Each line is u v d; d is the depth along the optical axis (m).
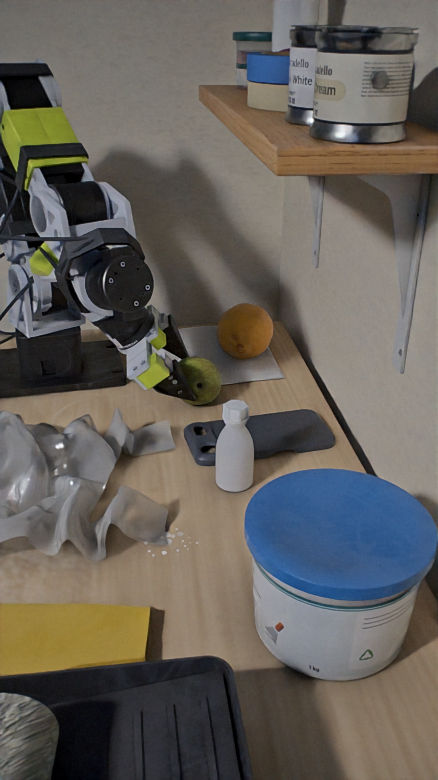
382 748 0.463
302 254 1.041
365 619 0.475
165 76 1.037
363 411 0.804
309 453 0.774
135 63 1.023
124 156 1.080
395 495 0.542
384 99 0.495
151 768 0.398
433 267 0.602
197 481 0.725
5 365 0.935
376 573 0.465
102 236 0.700
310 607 0.475
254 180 1.123
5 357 0.957
